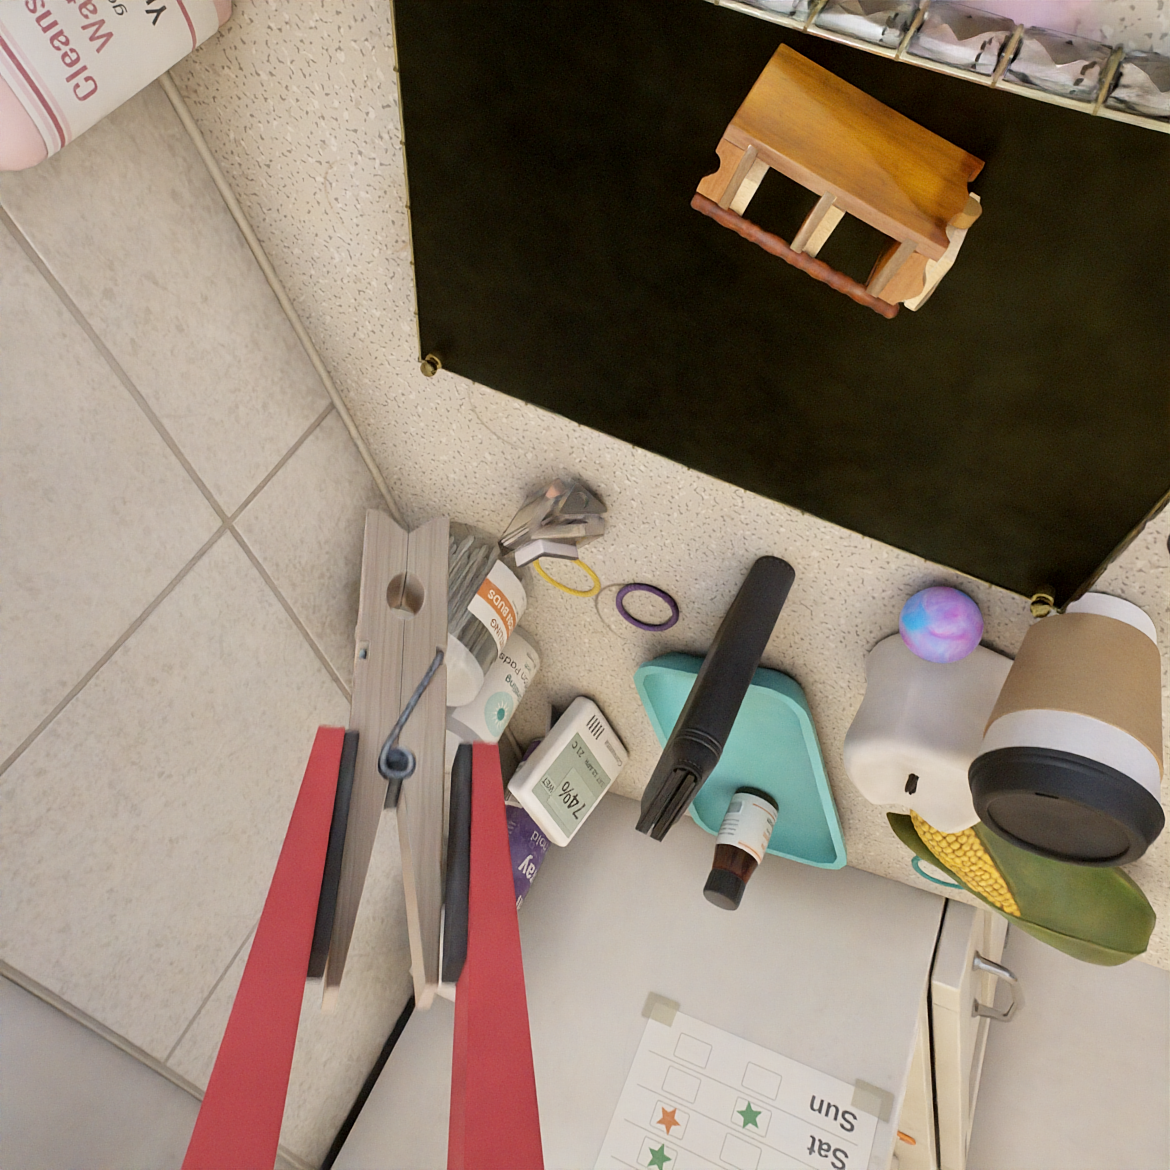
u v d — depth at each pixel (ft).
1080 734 1.352
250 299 1.748
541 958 2.544
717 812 2.520
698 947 2.475
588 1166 2.239
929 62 1.003
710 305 1.305
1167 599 1.493
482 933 0.413
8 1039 1.659
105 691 1.637
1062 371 1.179
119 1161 1.905
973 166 1.037
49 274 1.455
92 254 1.499
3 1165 1.704
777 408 1.384
